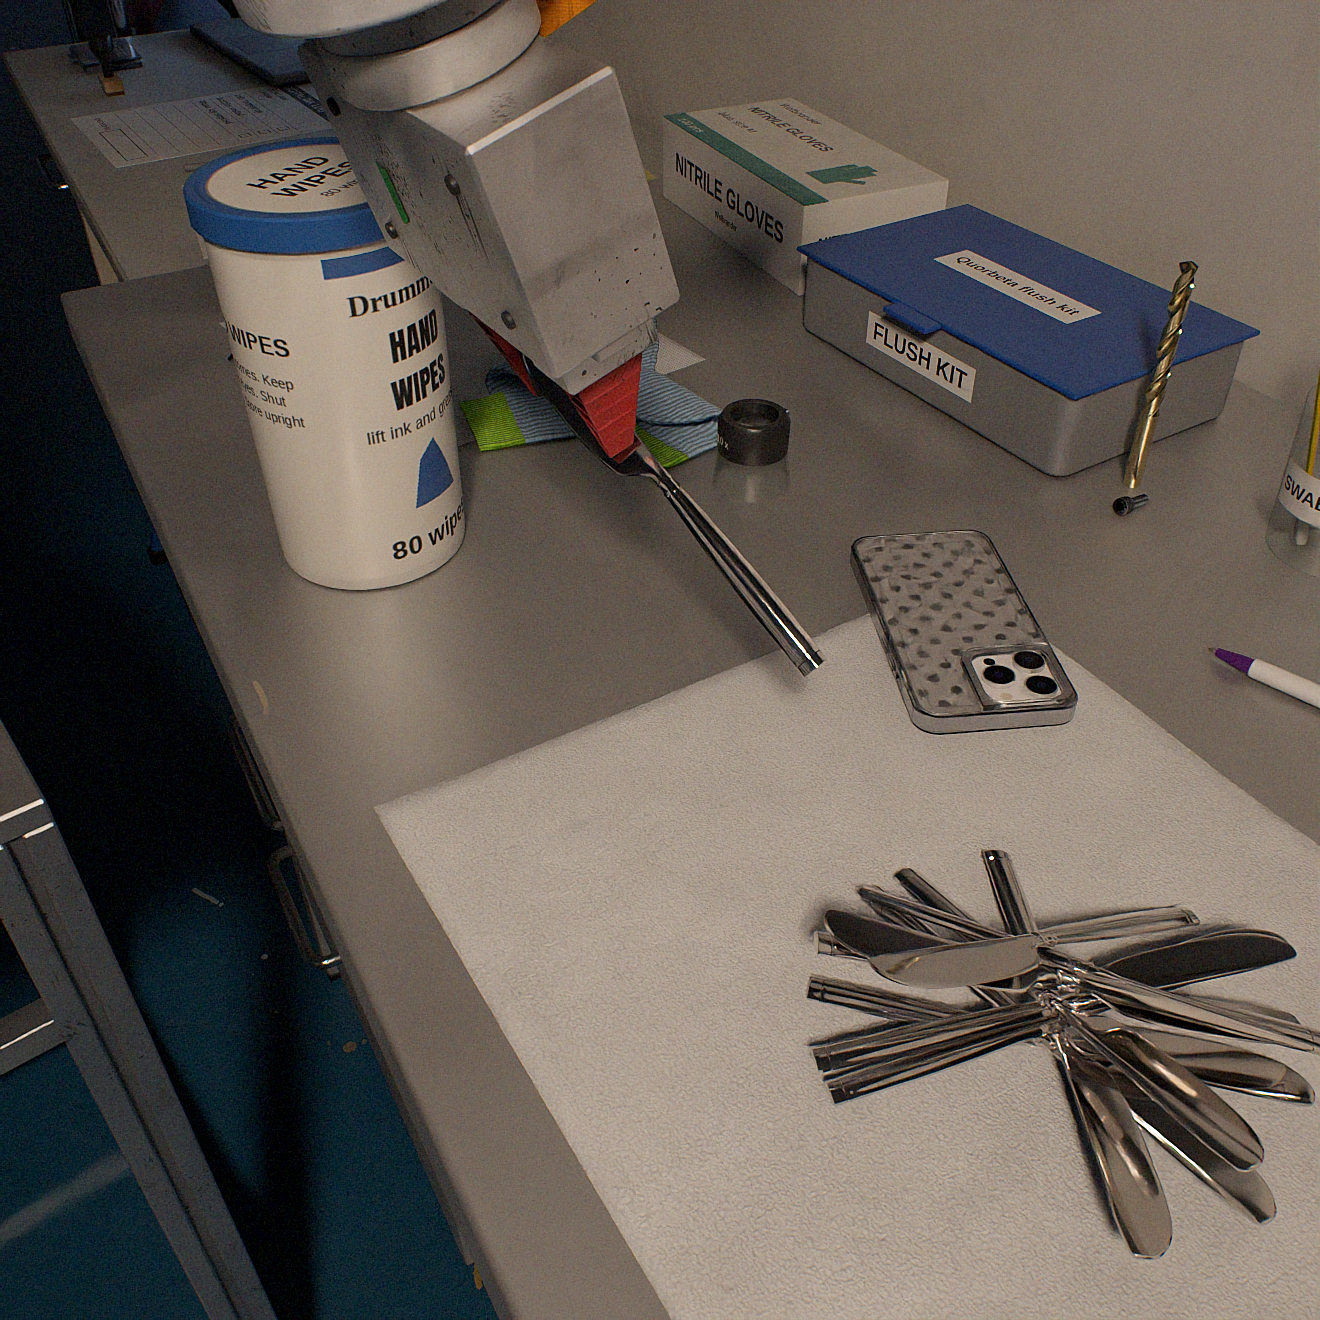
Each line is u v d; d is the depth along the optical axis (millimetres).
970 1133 414
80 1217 1214
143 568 2061
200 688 1825
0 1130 1285
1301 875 498
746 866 504
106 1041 716
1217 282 841
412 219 423
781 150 989
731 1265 380
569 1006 454
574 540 687
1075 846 511
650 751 557
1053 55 903
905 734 564
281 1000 1408
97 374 846
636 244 384
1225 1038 415
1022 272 822
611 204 372
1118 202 893
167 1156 797
